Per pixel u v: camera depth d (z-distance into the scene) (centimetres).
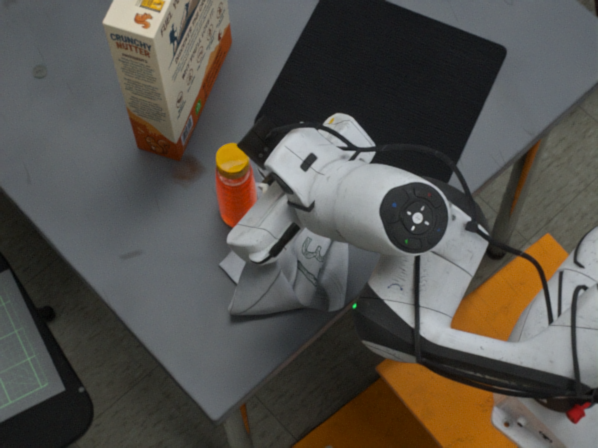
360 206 117.2
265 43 172.6
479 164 164.6
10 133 166.6
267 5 175.3
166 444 223.6
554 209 243.3
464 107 167.9
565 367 113.0
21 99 168.8
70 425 178.8
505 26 173.8
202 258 158.9
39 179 163.7
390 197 115.3
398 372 172.8
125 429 224.8
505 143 165.9
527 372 114.9
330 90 169.0
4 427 178.6
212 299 156.5
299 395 227.5
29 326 184.9
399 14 174.2
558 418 160.4
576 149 249.0
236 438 187.8
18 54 171.8
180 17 144.8
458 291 123.6
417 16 174.1
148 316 155.6
